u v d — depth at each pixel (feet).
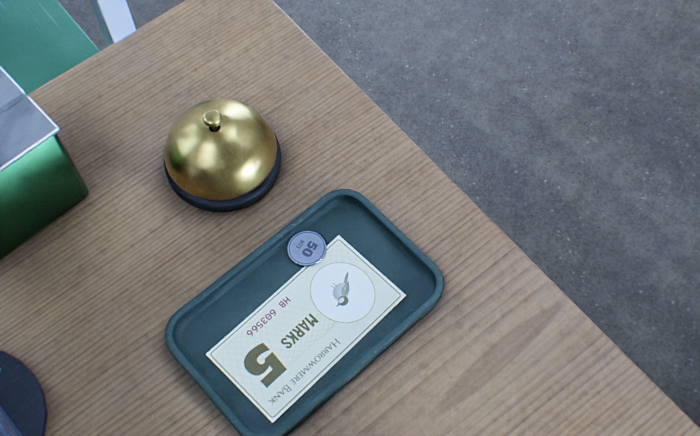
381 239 2.115
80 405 1.957
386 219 2.109
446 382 1.974
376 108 2.293
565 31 6.140
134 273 2.095
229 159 2.068
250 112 2.138
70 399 1.963
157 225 2.150
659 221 5.496
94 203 2.177
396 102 5.896
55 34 5.223
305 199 2.178
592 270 5.356
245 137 2.088
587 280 5.328
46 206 2.090
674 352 5.128
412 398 1.959
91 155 2.237
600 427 1.928
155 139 2.256
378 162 2.222
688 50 6.061
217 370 1.976
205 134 2.073
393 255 2.096
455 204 2.169
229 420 1.904
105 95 2.316
